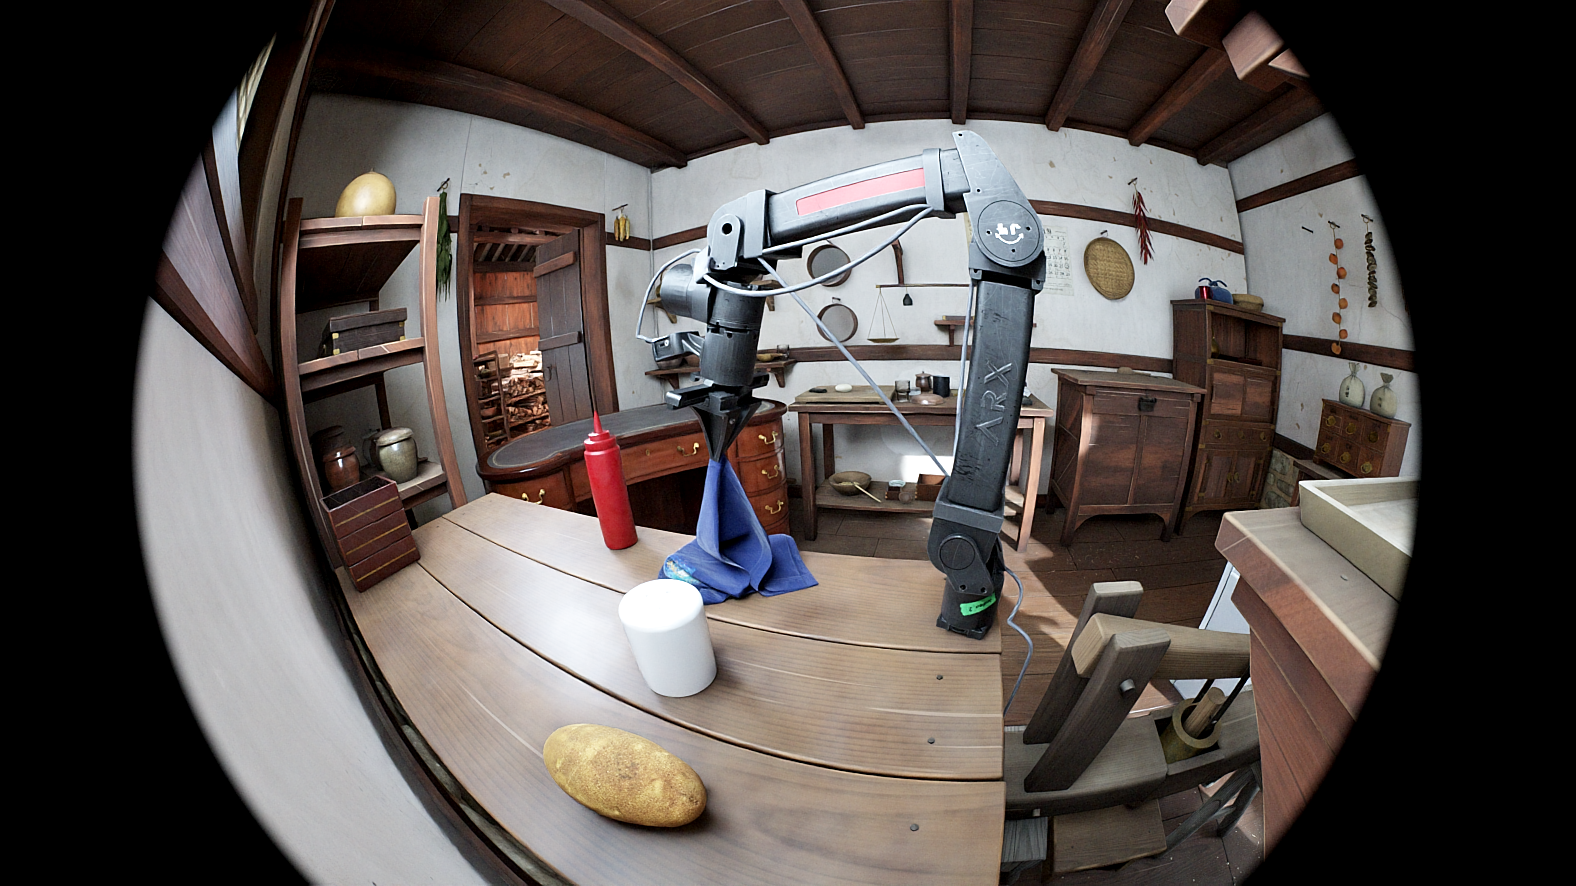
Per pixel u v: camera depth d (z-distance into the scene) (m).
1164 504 1.421
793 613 0.423
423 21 0.371
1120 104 1.013
